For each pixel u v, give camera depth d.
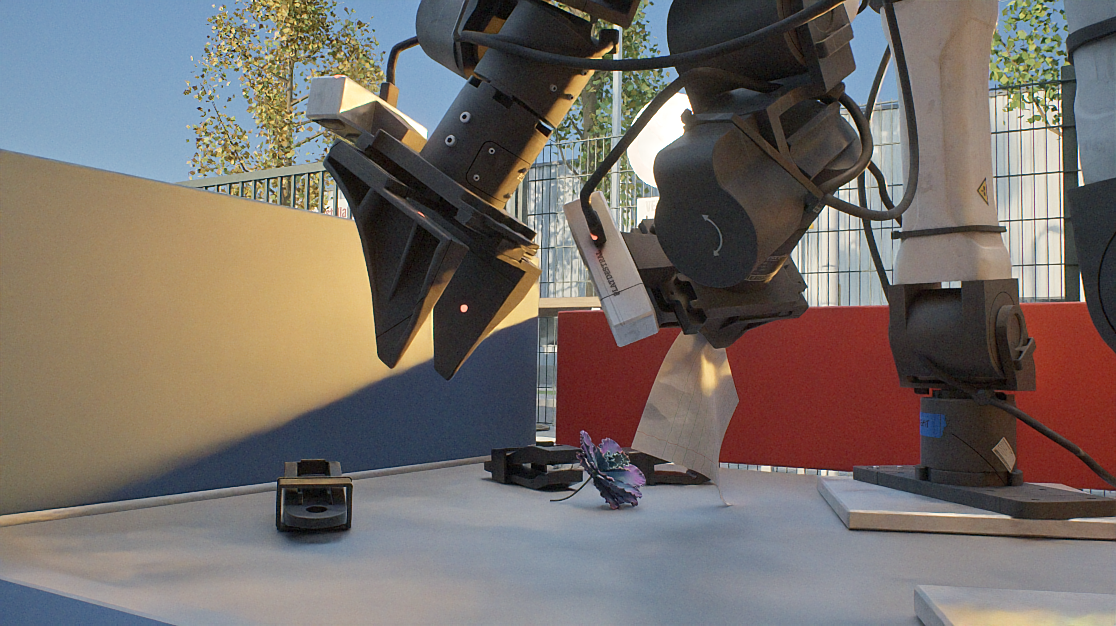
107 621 0.286
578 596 0.396
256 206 0.697
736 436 0.920
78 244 0.577
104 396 0.590
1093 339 0.764
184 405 0.641
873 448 0.851
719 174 0.421
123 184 0.603
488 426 0.947
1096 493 4.709
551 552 0.489
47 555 0.455
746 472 0.882
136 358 0.610
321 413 0.750
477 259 0.556
